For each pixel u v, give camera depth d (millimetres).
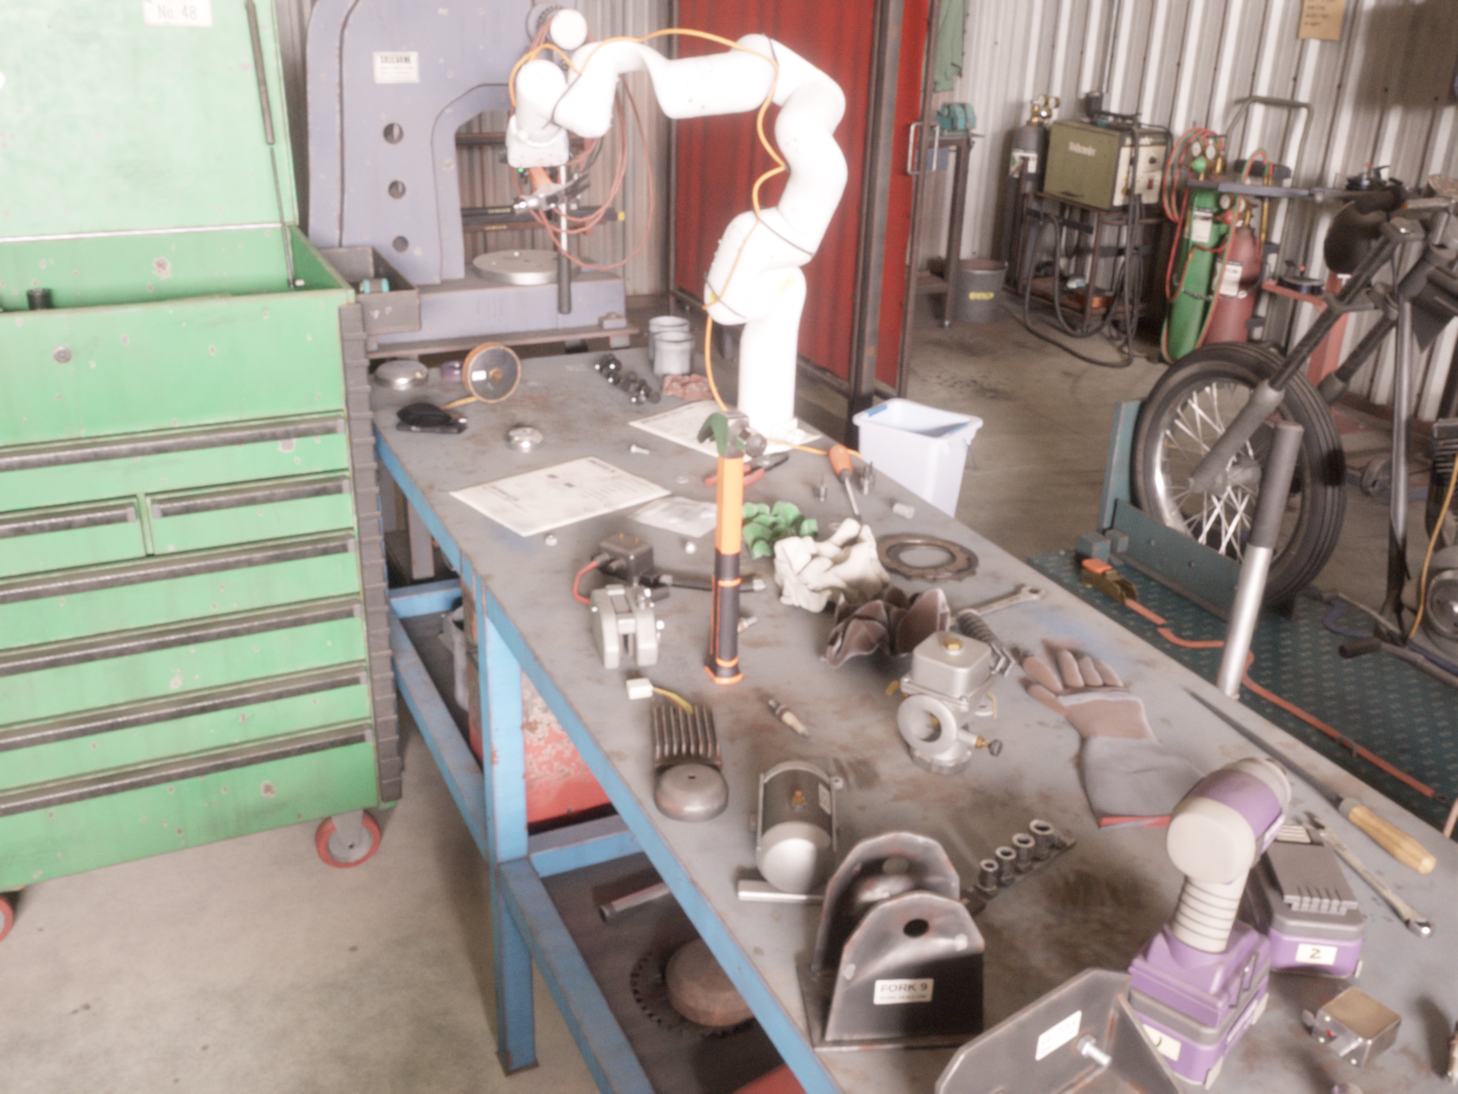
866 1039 1092
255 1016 2316
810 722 1542
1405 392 2899
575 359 2813
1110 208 6152
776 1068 1673
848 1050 1084
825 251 4913
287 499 2242
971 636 1698
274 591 2326
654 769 1438
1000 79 7196
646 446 2351
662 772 1440
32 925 2507
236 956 2449
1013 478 4754
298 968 2425
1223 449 3233
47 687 2221
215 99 2541
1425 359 5302
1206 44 6056
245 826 2473
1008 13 7066
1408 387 2898
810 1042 1097
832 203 2124
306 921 2540
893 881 1127
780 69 2099
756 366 2296
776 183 5183
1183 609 3444
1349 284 2849
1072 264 7088
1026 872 1294
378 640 2434
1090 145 6210
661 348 2691
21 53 2386
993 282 6596
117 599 2216
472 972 2430
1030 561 3702
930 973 1070
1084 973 1007
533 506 2092
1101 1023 1047
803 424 2483
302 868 2681
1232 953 1055
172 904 2572
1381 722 2966
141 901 2577
